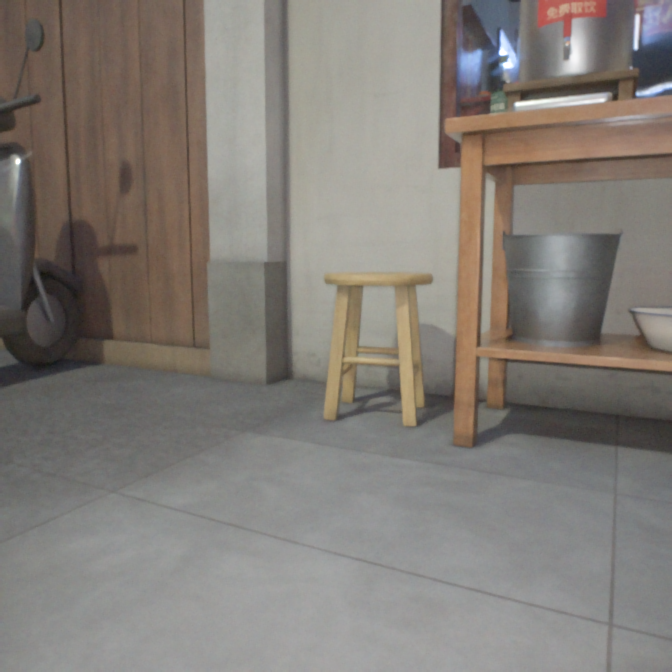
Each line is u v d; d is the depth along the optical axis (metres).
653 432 1.475
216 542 0.912
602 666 0.624
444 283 1.843
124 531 0.947
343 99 1.926
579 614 0.720
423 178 1.831
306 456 1.312
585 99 1.137
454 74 1.762
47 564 0.840
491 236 1.754
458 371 1.355
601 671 0.617
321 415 1.653
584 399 1.685
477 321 1.322
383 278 1.470
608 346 1.347
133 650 0.655
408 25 1.790
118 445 1.386
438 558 0.862
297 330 2.129
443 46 1.767
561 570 0.824
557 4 1.284
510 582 0.795
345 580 0.804
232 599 0.758
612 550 0.879
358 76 1.891
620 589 0.773
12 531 0.942
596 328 1.356
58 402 1.798
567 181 1.558
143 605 0.743
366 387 2.008
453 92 1.771
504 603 0.746
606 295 1.352
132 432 1.490
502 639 0.674
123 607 0.738
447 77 1.773
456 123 1.255
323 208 2.014
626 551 0.875
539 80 1.317
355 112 1.912
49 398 1.849
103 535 0.932
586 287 1.309
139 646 0.662
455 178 1.783
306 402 1.802
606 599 0.751
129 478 1.178
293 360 2.155
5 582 0.791
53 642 0.666
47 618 0.712
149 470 1.223
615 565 0.835
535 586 0.784
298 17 1.966
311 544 0.907
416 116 1.816
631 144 1.136
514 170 1.620
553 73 1.309
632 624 0.697
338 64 1.919
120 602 0.749
